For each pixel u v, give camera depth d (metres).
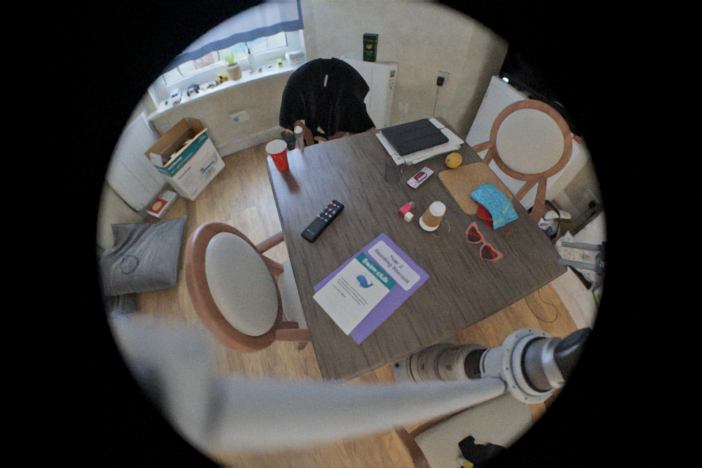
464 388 0.243
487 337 1.277
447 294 0.656
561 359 0.320
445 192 0.841
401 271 0.688
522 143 1.019
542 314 1.324
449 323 0.617
